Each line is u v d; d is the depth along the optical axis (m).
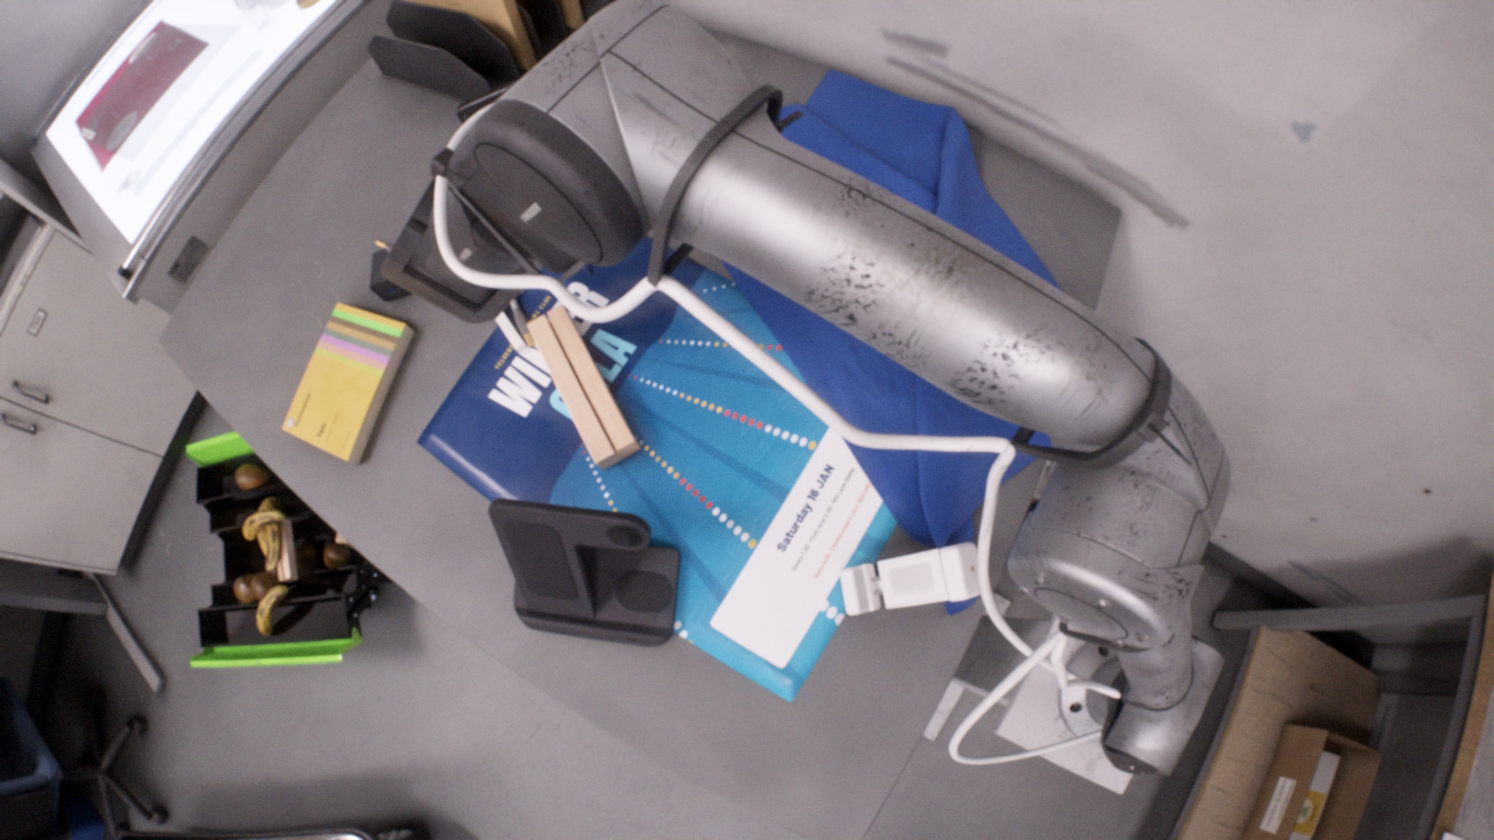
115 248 0.569
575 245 0.178
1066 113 0.562
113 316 0.994
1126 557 0.159
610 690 0.465
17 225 0.744
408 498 0.511
